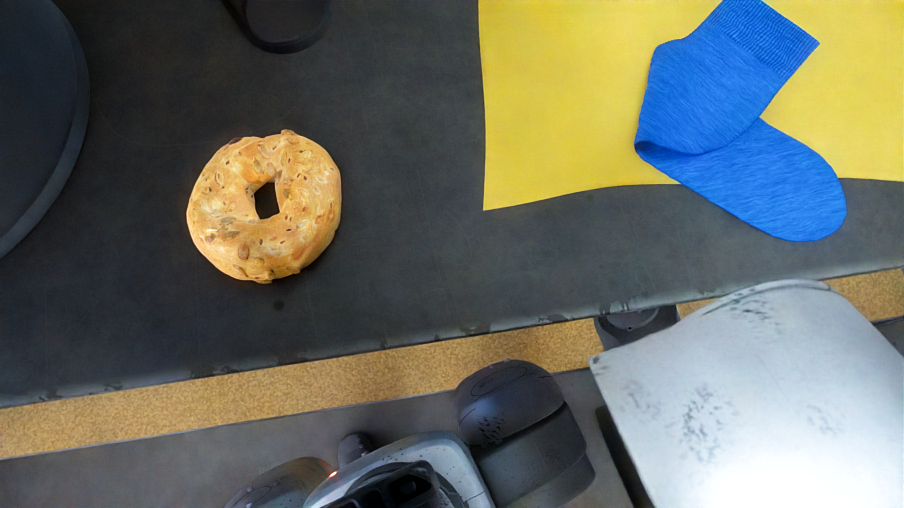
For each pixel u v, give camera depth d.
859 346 0.150
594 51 0.431
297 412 1.057
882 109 0.418
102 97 0.427
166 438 1.222
